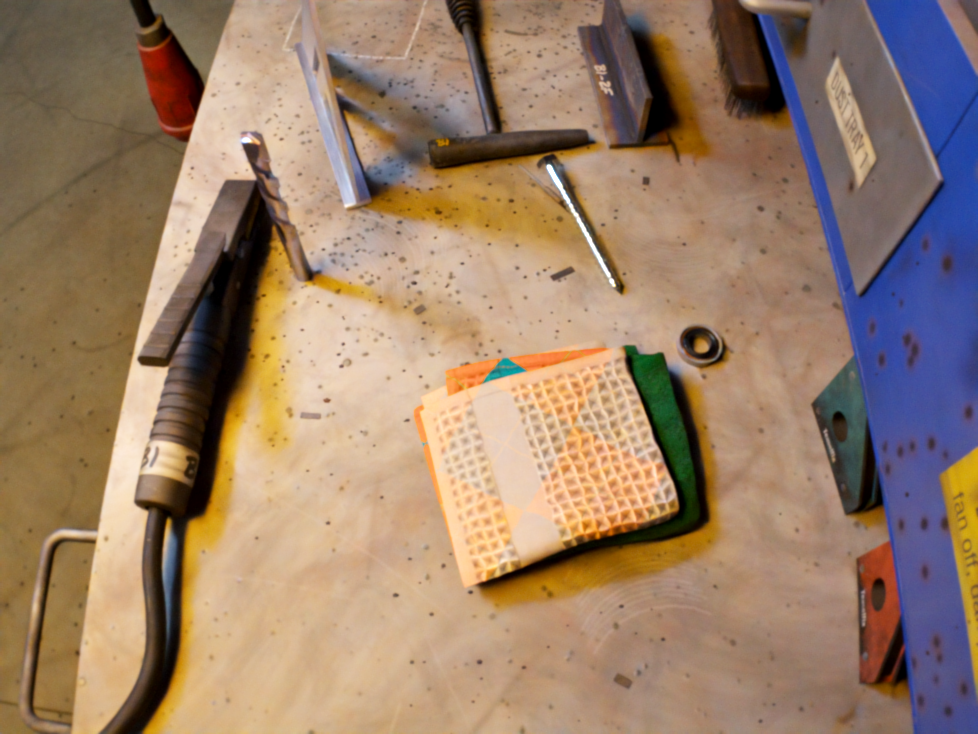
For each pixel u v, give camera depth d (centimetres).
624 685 41.9
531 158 59.7
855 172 34.1
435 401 49.1
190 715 41.2
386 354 51.9
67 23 209.0
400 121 61.8
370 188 58.5
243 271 54.0
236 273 52.7
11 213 174.3
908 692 40.9
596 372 48.1
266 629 43.6
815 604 43.7
